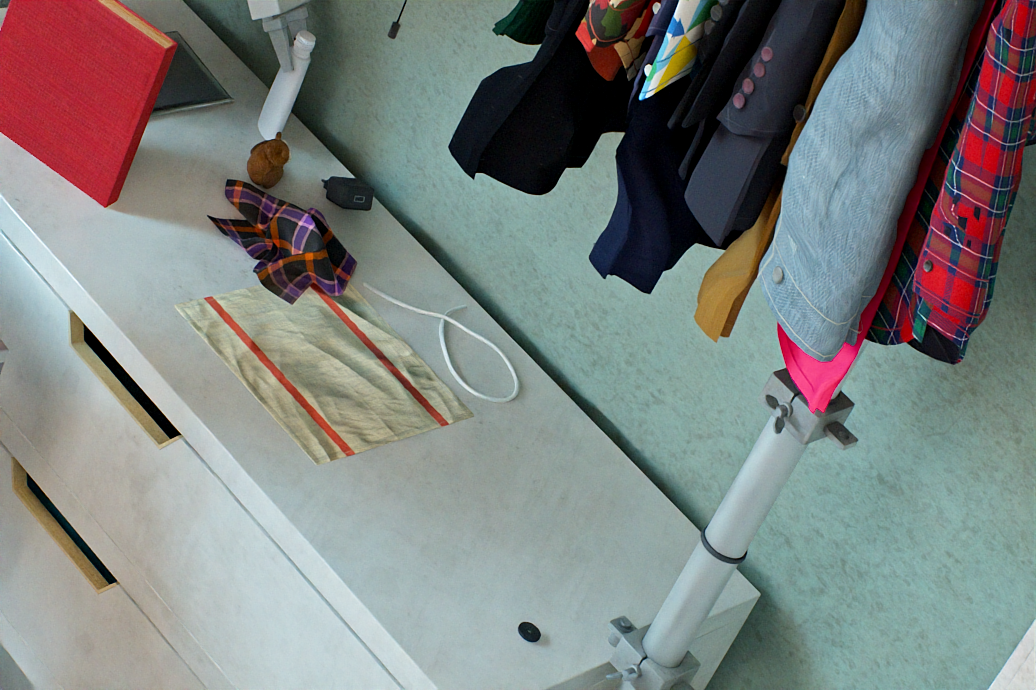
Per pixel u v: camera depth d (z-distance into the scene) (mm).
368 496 2787
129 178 3044
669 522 2984
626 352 3088
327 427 2845
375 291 3078
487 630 2703
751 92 2311
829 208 2286
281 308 2975
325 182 3191
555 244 3131
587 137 2595
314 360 2927
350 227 3164
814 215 2294
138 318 2850
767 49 2293
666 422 3067
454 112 3199
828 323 2313
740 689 3062
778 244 2344
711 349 3007
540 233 3143
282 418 2823
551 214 3127
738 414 2998
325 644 2697
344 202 3152
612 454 3037
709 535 2644
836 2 2269
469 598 2730
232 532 2760
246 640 2774
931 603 2871
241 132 3221
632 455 3108
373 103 3284
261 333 2923
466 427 2956
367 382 2938
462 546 2790
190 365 2827
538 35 2534
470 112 2555
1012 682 1994
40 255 2886
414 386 2971
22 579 3004
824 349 2324
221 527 2770
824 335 2320
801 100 2319
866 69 2225
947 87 2230
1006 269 2742
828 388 2425
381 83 3269
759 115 2308
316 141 3279
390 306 3073
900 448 2864
